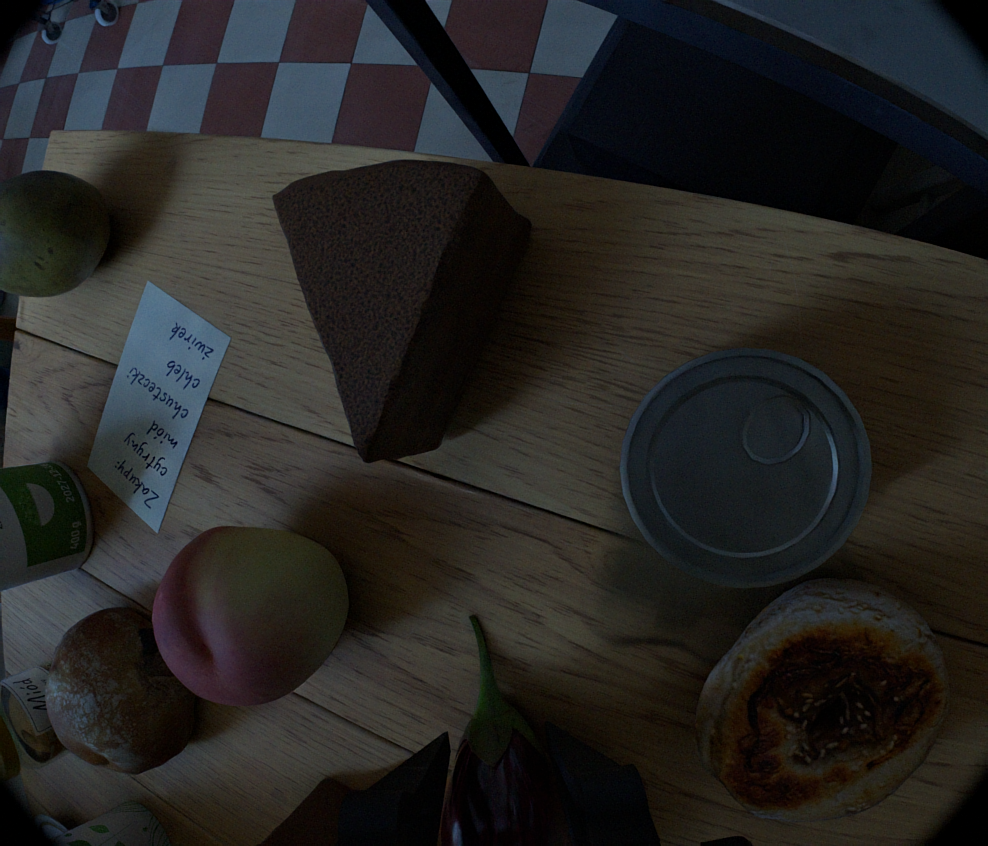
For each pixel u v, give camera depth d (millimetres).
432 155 238
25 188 243
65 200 251
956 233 251
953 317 179
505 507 236
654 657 220
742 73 632
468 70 514
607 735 228
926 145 207
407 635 255
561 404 226
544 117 960
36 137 1424
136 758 264
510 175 227
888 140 667
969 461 180
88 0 1346
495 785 200
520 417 232
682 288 209
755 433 165
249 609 202
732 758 180
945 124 184
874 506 191
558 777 202
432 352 186
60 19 1393
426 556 250
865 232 187
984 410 177
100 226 271
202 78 1201
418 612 253
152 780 325
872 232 186
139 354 299
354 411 177
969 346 178
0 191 243
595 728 229
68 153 316
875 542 192
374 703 264
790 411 161
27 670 321
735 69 634
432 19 430
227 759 299
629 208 213
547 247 224
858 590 174
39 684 312
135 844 302
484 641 240
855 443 156
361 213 174
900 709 162
